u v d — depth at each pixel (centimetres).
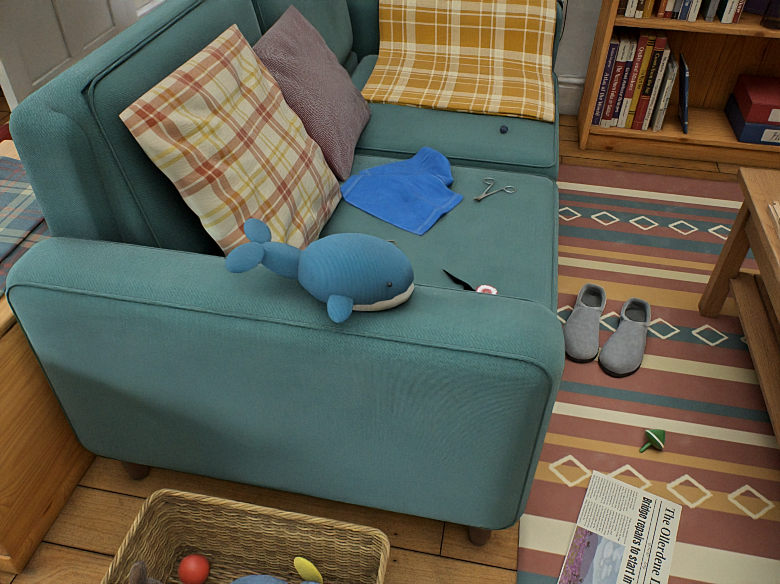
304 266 88.6
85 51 259.2
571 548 127.0
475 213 139.0
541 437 98.4
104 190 101.2
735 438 148.2
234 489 137.1
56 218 104.2
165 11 114.1
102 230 104.7
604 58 226.9
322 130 144.2
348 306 87.2
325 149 144.5
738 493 137.5
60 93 93.1
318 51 153.1
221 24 124.4
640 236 207.2
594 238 206.1
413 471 105.7
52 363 107.0
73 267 98.0
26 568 123.8
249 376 98.5
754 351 149.1
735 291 165.0
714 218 215.5
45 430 124.0
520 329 89.1
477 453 99.6
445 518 113.7
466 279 122.4
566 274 192.2
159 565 118.5
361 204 141.2
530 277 123.0
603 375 162.2
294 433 106.0
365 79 191.9
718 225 212.4
